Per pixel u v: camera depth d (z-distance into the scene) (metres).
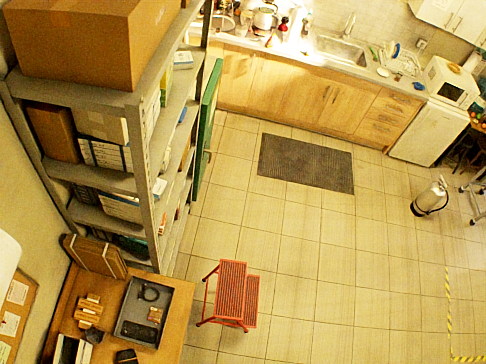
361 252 2.768
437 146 3.148
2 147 0.778
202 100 1.790
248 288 2.192
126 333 1.361
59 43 0.619
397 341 2.368
